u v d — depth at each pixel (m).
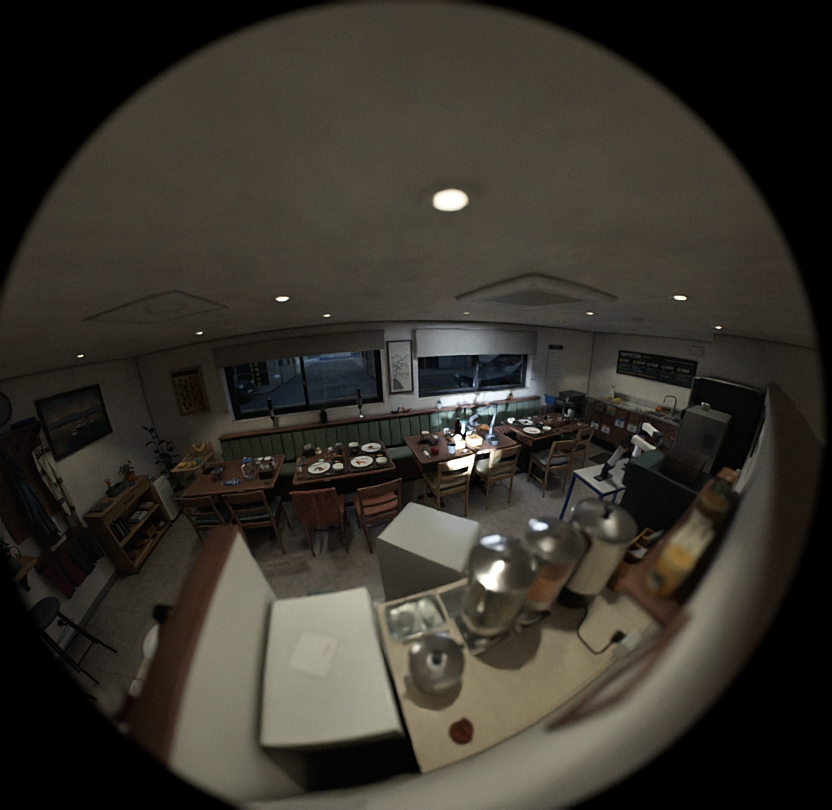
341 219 0.408
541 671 0.506
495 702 0.444
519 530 2.234
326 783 0.315
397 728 0.309
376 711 0.338
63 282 0.220
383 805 0.092
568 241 0.465
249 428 2.864
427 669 0.480
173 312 0.815
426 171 0.268
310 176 0.255
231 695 0.264
